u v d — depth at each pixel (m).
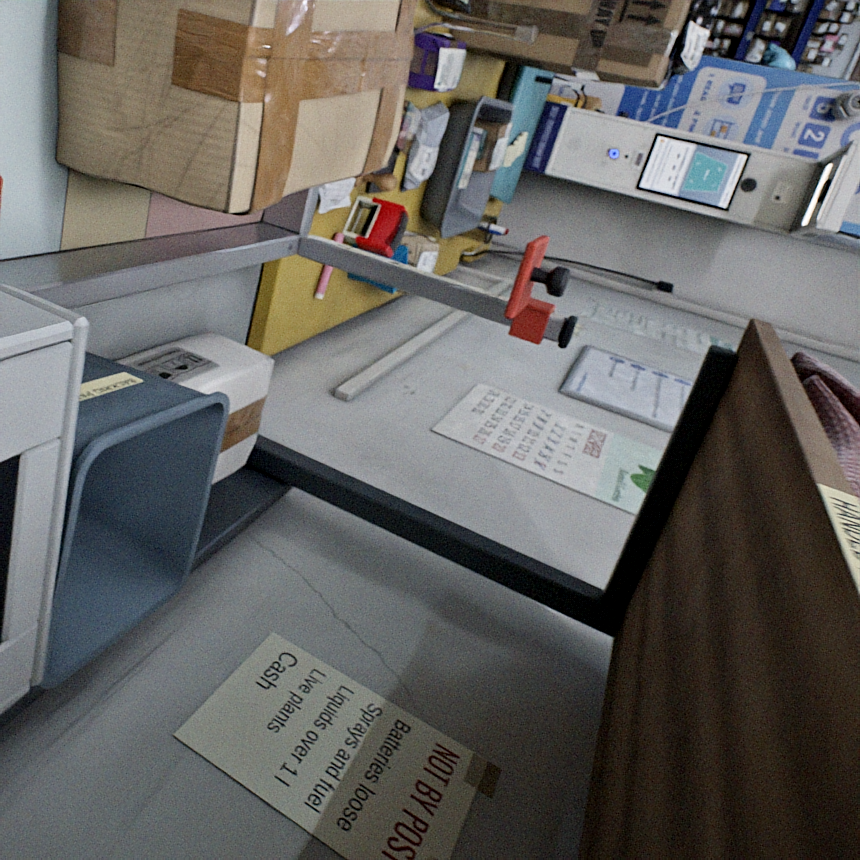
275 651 0.677
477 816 0.565
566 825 0.574
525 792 0.594
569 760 0.634
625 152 2.297
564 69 1.487
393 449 1.114
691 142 2.217
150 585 0.597
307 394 1.235
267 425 1.099
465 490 1.043
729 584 0.391
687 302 2.592
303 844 0.515
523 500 1.052
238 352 0.764
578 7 1.406
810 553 0.292
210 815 0.520
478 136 1.762
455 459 1.128
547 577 0.758
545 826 0.569
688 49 1.419
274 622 0.714
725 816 0.275
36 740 0.544
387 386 1.345
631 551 0.715
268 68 0.445
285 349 1.409
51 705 0.574
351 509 0.843
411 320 1.772
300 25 0.455
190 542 0.604
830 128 2.177
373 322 1.691
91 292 0.524
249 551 0.808
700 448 0.655
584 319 2.160
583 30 1.412
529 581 0.764
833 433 0.445
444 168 1.711
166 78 0.446
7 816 0.489
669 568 0.580
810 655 0.255
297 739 0.593
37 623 0.398
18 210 0.507
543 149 2.390
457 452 1.152
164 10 0.432
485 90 1.925
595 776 0.553
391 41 0.582
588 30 1.408
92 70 0.471
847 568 0.256
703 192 2.213
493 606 0.811
